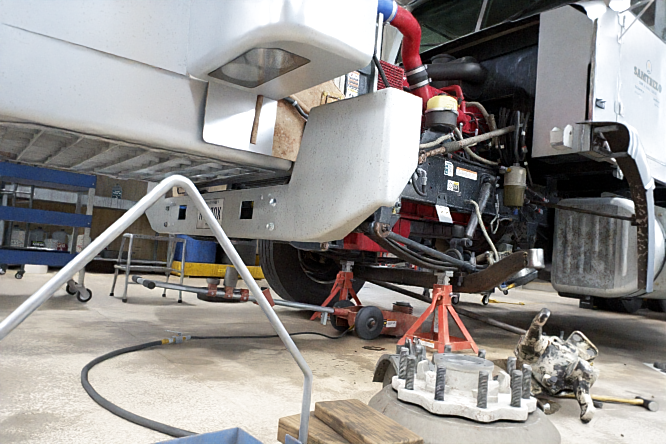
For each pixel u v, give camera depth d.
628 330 4.612
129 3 1.499
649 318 6.308
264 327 2.955
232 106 1.714
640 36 3.122
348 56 1.365
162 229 2.897
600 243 3.147
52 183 3.270
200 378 1.734
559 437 1.054
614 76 2.889
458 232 2.863
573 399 1.895
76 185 3.301
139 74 1.553
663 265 2.904
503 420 1.038
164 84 1.601
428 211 3.030
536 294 10.089
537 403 1.168
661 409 1.861
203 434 0.826
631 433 1.540
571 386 1.797
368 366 2.154
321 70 1.481
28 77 1.390
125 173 2.461
